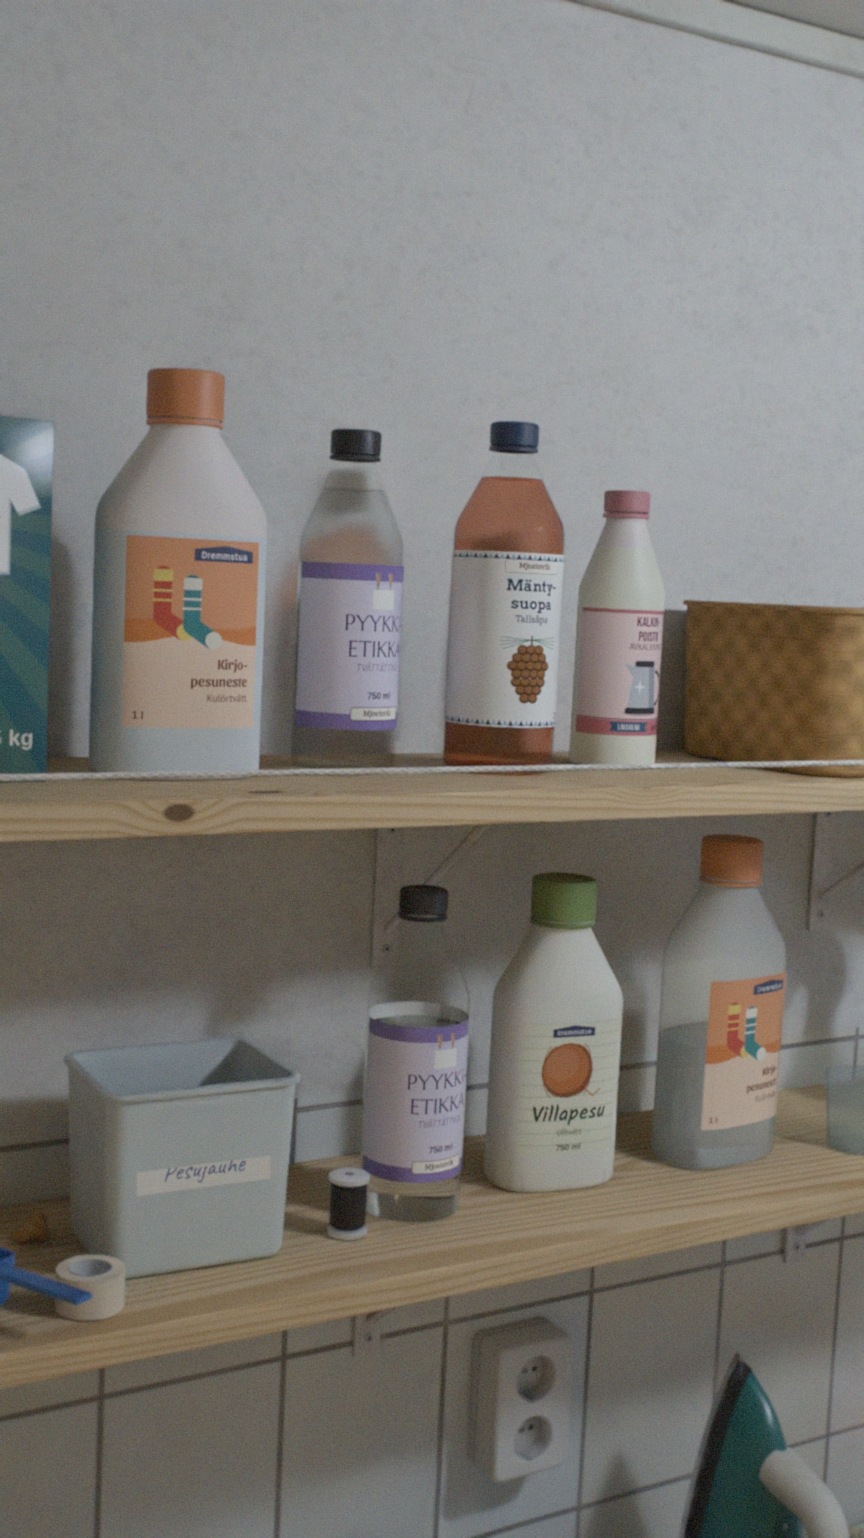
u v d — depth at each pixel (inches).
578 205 53.69
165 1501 51.48
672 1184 51.93
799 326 58.90
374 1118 47.70
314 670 45.55
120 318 46.51
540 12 52.17
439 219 51.21
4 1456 48.64
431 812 42.98
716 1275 62.09
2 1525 48.86
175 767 42.69
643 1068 59.18
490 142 51.80
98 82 45.47
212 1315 41.43
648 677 50.58
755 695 53.08
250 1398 52.59
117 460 46.93
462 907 54.52
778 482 59.24
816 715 51.08
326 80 48.82
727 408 57.70
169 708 42.44
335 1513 54.71
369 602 45.27
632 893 58.03
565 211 53.47
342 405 50.26
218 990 50.40
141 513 41.72
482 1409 56.22
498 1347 55.63
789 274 58.40
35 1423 49.01
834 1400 66.05
